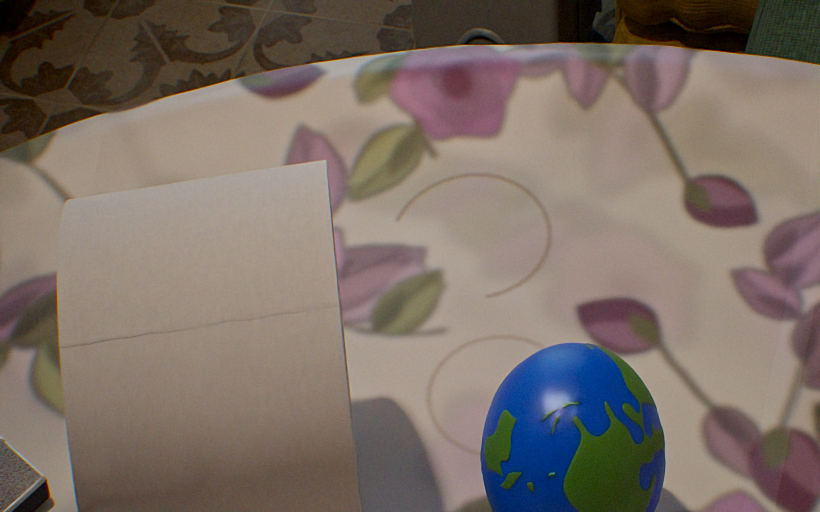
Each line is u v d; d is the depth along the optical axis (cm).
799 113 89.4
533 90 90.8
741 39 179.2
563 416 68.5
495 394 71.5
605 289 82.9
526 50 92.5
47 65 225.8
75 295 64.4
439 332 81.4
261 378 64.2
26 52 227.7
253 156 88.9
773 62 91.7
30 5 234.3
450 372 79.8
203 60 225.3
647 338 80.9
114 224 66.3
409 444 77.2
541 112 90.3
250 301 64.6
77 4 233.9
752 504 74.7
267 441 64.4
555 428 68.4
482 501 75.2
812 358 79.9
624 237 85.0
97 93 221.8
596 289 82.9
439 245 84.9
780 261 83.8
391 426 77.9
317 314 64.6
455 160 88.7
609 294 82.7
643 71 90.9
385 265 84.2
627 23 181.5
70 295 64.4
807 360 79.8
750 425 77.5
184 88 221.8
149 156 88.5
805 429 77.3
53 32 230.2
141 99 220.7
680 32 179.8
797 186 87.0
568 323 81.6
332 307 64.7
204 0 233.4
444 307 82.4
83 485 64.0
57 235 85.9
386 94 90.7
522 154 88.8
